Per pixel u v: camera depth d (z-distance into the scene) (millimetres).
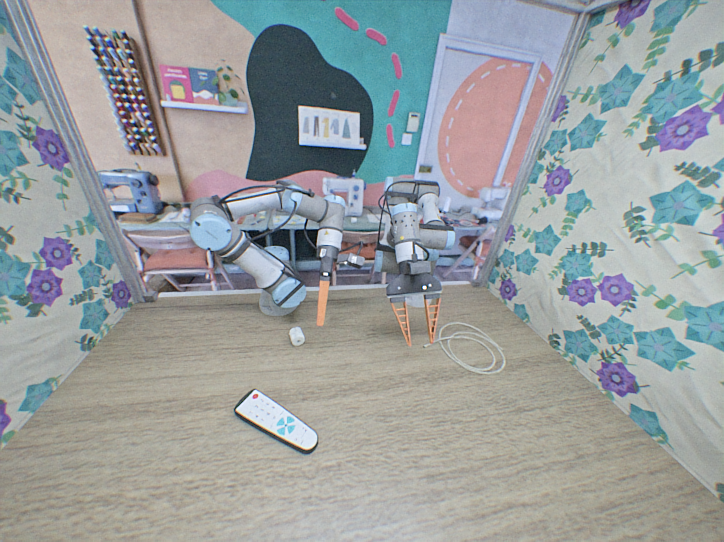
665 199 527
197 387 579
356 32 1810
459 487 452
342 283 2563
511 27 1974
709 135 463
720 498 458
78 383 561
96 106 1697
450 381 650
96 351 640
